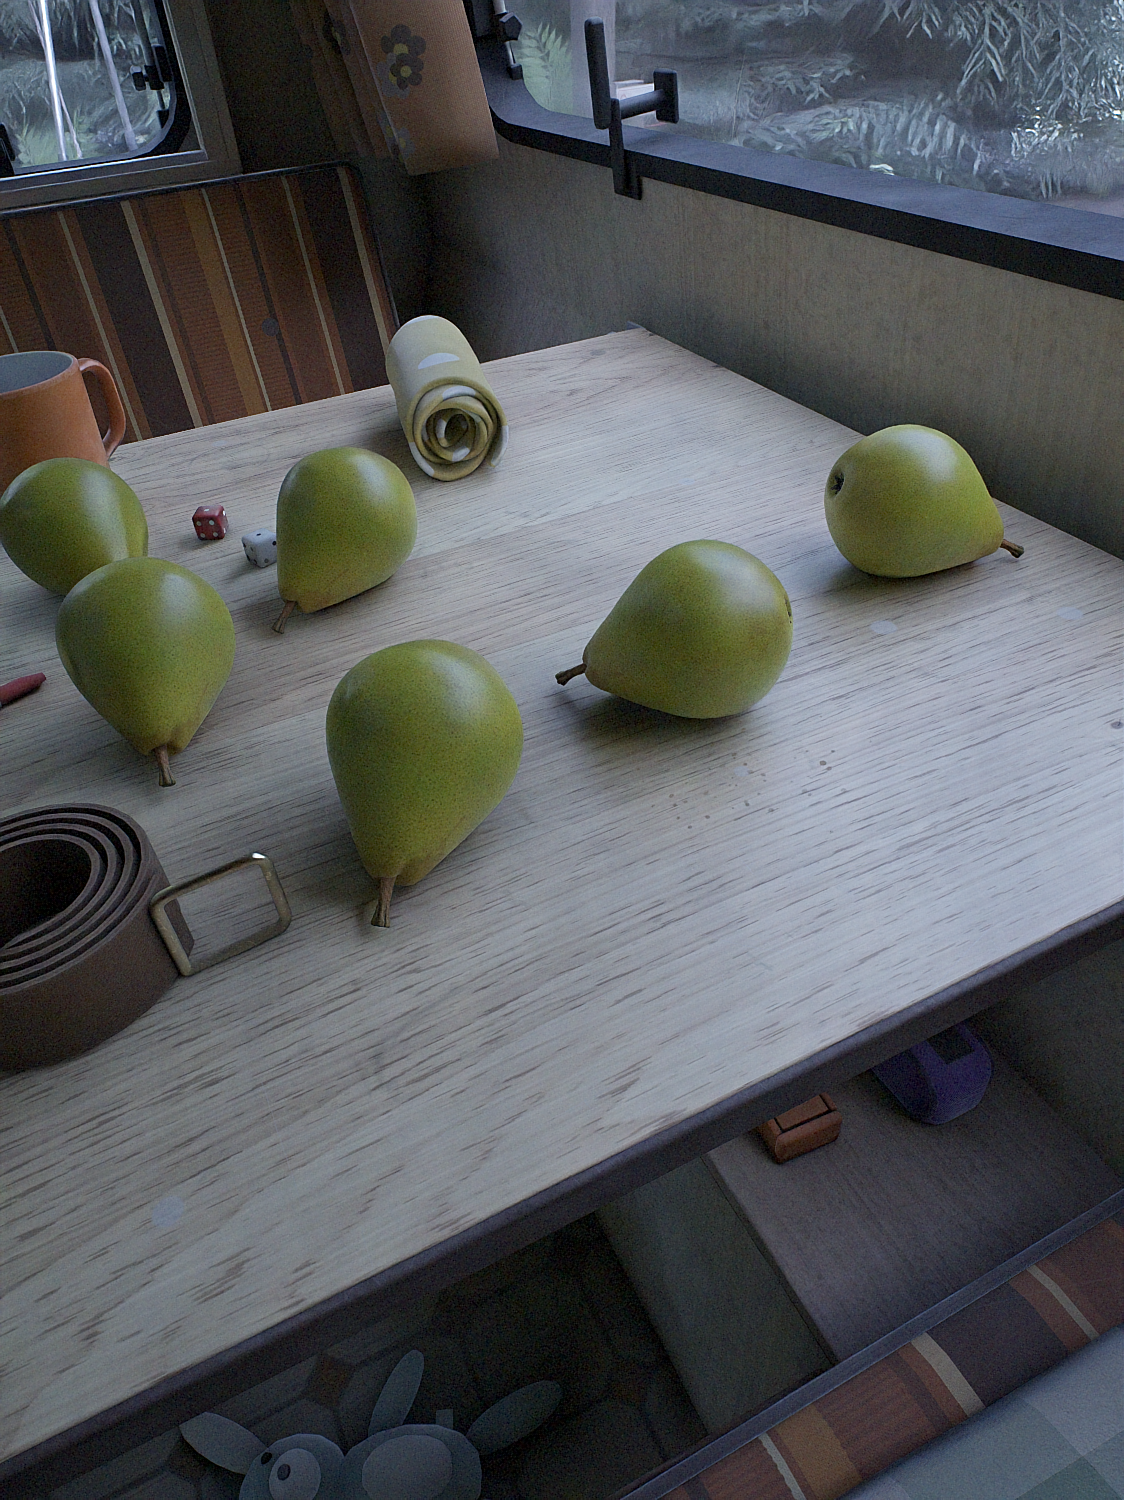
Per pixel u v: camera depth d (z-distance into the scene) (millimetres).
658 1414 870
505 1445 841
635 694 395
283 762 408
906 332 613
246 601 515
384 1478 777
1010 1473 368
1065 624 443
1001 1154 582
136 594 392
